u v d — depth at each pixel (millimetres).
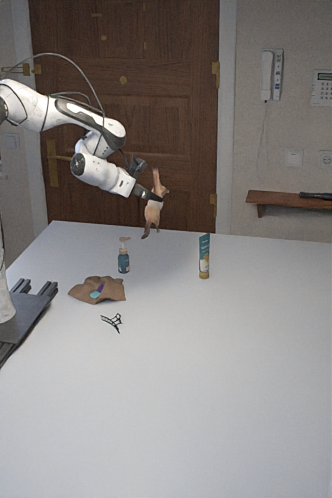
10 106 1975
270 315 2289
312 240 3278
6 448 1729
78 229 2949
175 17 2985
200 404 1876
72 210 3531
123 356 2089
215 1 2916
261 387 1939
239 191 3260
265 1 2867
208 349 2115
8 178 3527
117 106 3227
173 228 3432
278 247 2756
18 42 3189
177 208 3380
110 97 3222
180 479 1624
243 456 1690
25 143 3404
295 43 2911
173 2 2960
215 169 3243
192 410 1854
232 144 3156
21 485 1613
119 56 3119
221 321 2260
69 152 3385
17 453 1712
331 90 2933
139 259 2680
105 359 2077
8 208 3605
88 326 2247
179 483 1613
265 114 3073
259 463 1667
